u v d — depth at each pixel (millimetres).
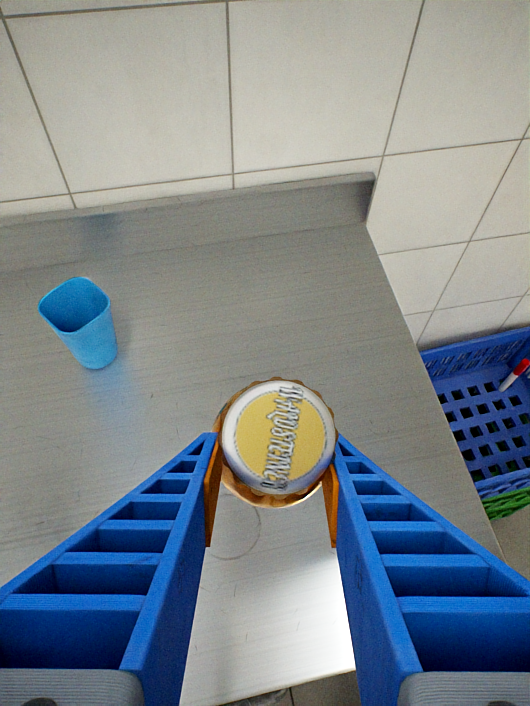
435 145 690
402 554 78
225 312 673
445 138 683
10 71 500
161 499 96
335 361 641
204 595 504
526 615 66
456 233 859
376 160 690
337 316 675
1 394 605
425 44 566
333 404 611
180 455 118
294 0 500
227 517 542
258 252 726
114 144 589
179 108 569
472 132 684
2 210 632
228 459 106
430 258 903
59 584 77
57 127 558
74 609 66
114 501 547
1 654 68
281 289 695
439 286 985
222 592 506
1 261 676
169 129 588
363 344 655
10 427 584
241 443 106
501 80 626
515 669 68
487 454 1348
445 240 869
